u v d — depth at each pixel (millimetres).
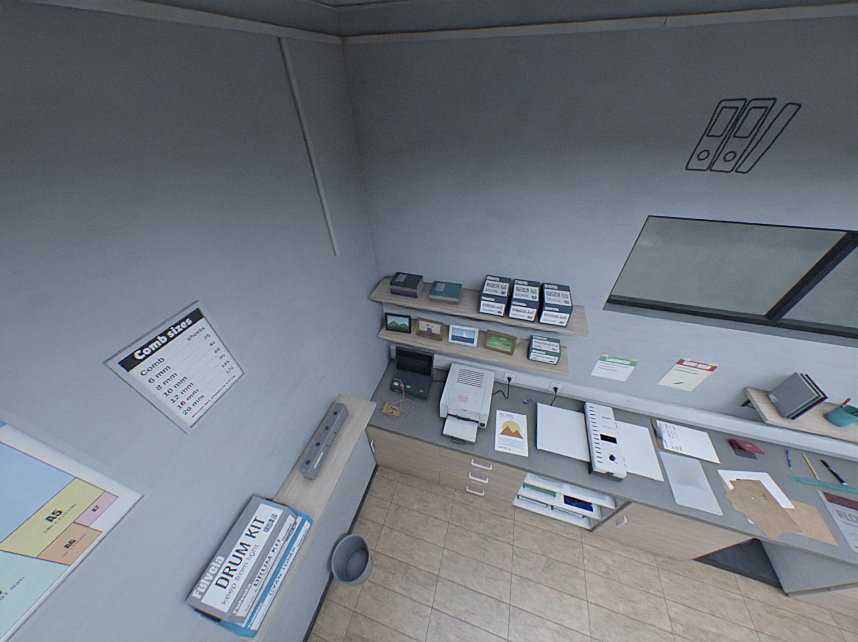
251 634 941
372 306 1935
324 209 1252
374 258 1839
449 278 1789
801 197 1092
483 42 1072
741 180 1109
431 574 2081
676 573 2063
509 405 2118
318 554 1797
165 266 715
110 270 617
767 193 1112
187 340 791
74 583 652
